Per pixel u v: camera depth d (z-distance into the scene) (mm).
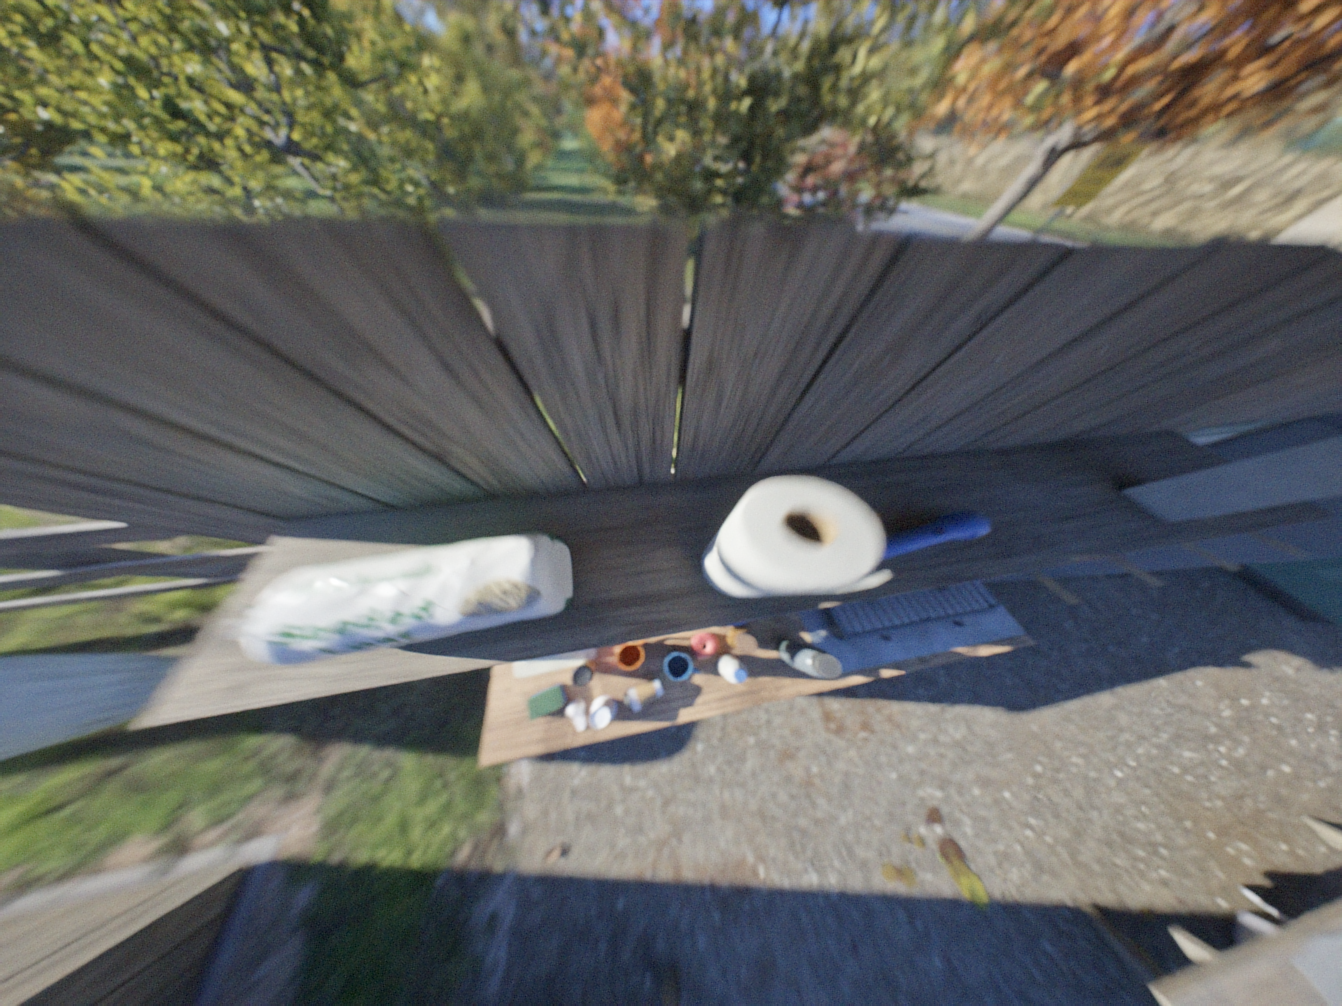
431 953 993
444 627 263
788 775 1310
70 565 1033
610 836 1174
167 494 324
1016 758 1382
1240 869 1195
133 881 1056
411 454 324
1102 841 1226
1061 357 339
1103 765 1381
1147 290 261
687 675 825
